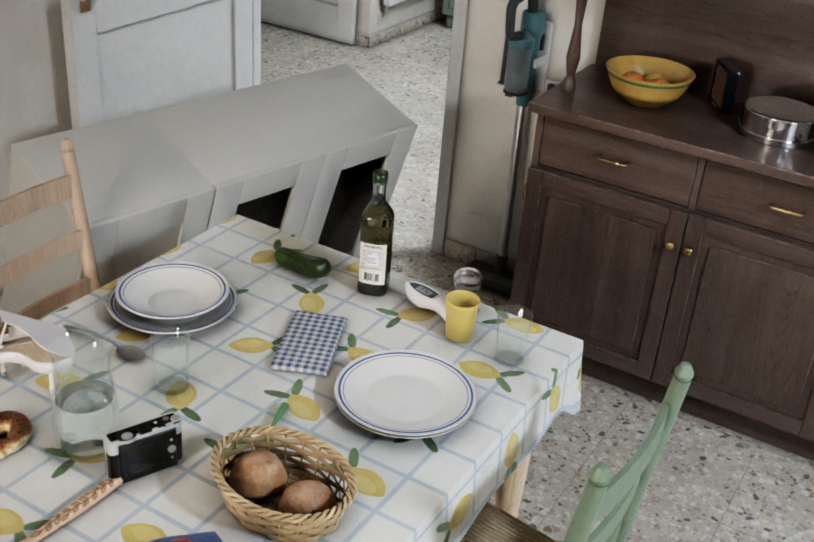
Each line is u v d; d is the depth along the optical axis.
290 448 1.698
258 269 2.276
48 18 3.331
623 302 3.110
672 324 3.049
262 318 2.103
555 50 3.424
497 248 3.854
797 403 2.940
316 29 6.315
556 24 3.387
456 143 3.769
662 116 2.965
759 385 2.981
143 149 2.714
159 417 1.662
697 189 2.869
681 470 2.960
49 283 2.676
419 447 1.780
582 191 3.034
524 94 3.383
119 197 2.553
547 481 2.875
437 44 6.384
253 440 1.686
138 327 2.001
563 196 3.083
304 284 2.234
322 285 2.236
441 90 5.649
